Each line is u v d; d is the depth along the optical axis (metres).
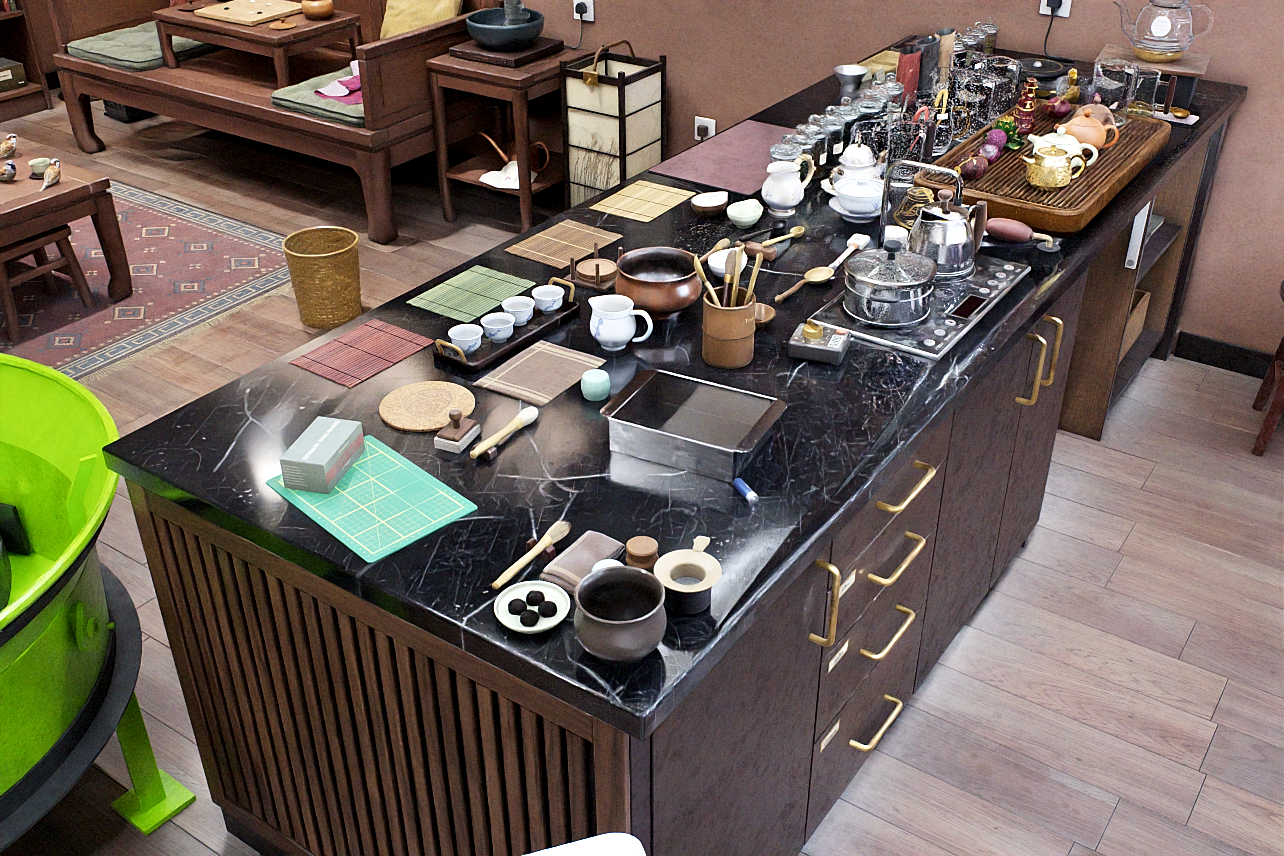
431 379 2.051
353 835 1.977
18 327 3.972
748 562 1.631
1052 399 2.716
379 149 4.466
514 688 1.520
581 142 4.439
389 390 2.022
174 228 4.764
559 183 4.997
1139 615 2.815
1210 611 2.825
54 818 2.345
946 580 2.429
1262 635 2.755
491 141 4.694
